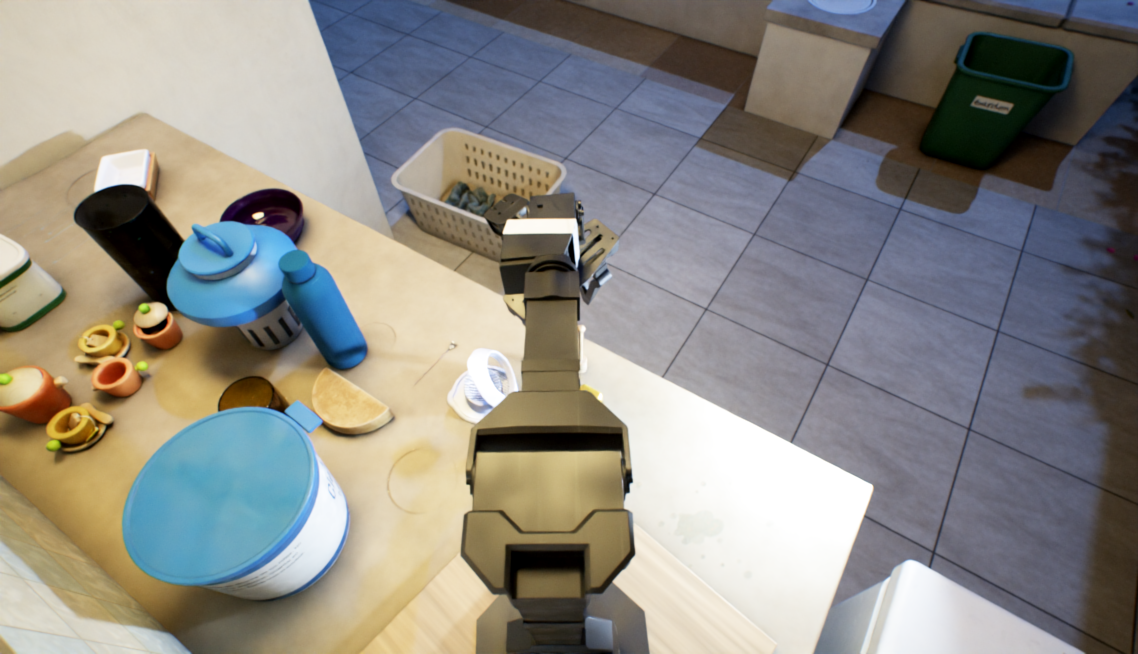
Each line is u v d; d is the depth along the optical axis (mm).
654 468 831
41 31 1159
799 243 2298
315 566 721
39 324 1002
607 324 2092
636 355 2014
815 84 2525
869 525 1666
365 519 797
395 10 3428
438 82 2992
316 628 721
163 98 1387
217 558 607
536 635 465
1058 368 1950
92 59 1243
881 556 1617
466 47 3179
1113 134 2627
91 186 1205
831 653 904
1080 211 2362
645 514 794
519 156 2278
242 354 958
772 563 754
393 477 831
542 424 374
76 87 1241
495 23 3319
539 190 2348
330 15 3408
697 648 687
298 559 675
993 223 2337
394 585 748
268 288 829
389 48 3189
